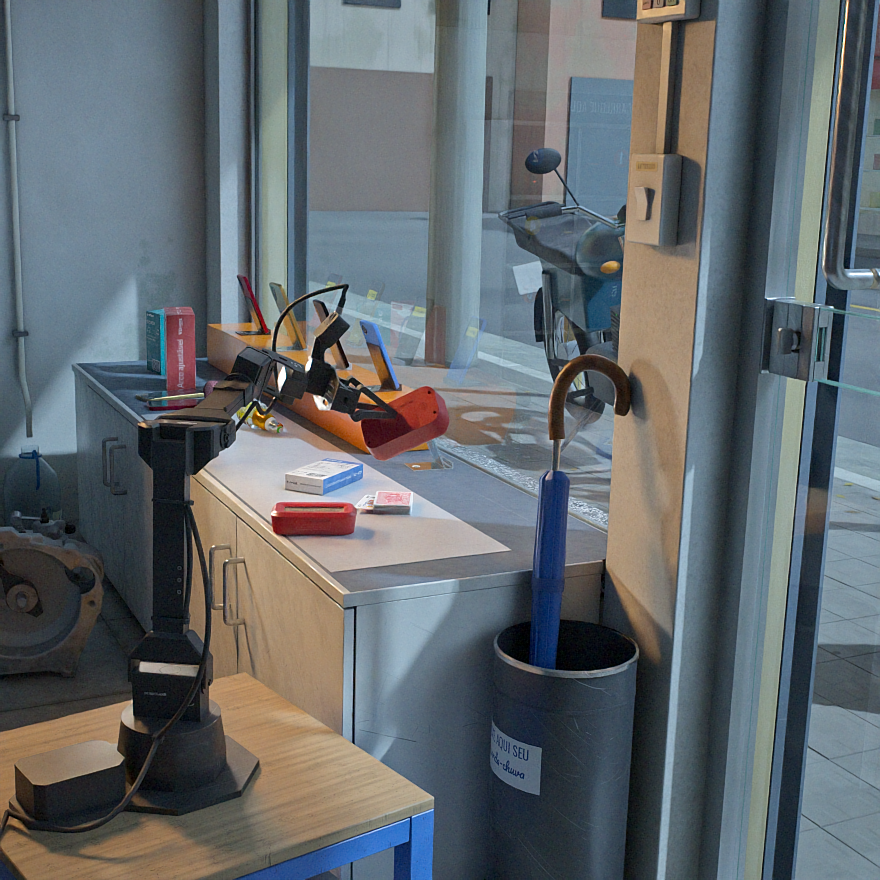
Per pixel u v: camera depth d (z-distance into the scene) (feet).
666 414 5.875
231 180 11.932
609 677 5.748
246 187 12.006
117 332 12.259
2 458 12.039
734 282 5.683
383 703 6.057
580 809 5.843
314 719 5.973
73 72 11.609
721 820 6.126
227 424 5.366
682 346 5.732
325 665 6.147
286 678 6.696
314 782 5.383
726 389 5.786
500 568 6.268
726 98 5.466
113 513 10.426
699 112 5.509
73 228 11.888
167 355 10.356
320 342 6.316
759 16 5.452
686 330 5.697
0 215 11.592
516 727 5.850
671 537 5.907
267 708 6.075
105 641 10.098
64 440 12.253
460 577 6.119
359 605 5.897
